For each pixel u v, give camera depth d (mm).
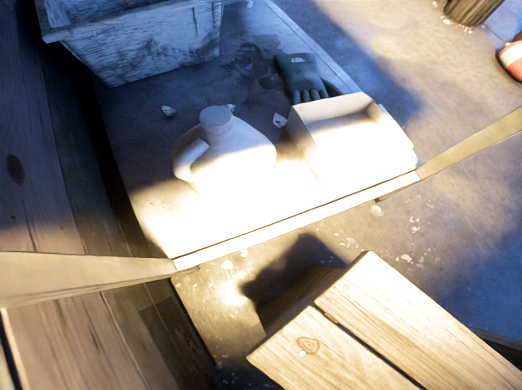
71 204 416
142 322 436
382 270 375
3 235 240
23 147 341
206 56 698
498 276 821
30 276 152
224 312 744
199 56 687
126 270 304
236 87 693
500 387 320
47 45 591
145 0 656
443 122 1036
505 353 534
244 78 705
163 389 360
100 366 270
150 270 383
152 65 651
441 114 1051
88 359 260
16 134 335
